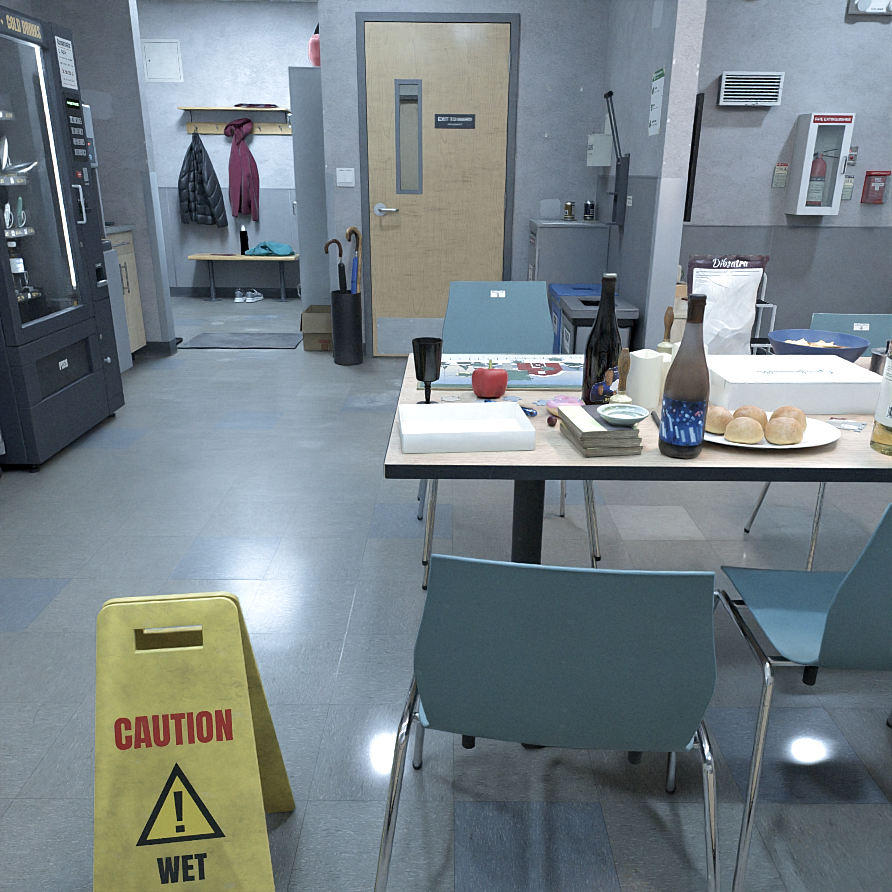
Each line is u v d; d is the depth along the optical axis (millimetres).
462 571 911
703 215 5080
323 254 5835
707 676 959
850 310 5297
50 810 1561
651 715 1004
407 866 1443
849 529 2839
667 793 1619
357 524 2842
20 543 2674
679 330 3749
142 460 3449
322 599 2341
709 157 4957
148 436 3760
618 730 1026
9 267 3011
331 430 3873
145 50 7149
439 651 990
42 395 3290
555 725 1033
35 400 3208
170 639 1232
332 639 2141
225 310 7178
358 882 1409
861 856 1473
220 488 3152
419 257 5166
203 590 2385
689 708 992
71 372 3541
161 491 3118
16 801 1583
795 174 4912
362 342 5215
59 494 3080
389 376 4909
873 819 1558
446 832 1518
